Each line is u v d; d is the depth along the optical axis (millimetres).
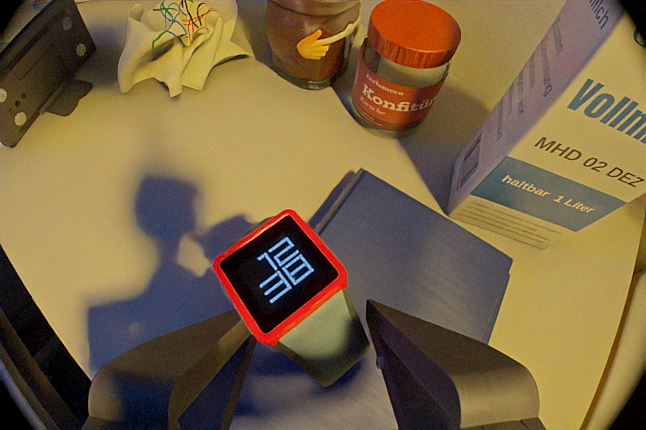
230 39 333
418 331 96
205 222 237
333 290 107
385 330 112
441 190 263
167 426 60
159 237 230
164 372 66
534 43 256
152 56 296
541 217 210
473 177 214
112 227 230
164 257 223
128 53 259
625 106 121
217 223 237
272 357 180
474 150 229
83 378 920
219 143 270
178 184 250
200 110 286
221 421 91
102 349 192
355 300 197
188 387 69
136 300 208
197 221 237
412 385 102
